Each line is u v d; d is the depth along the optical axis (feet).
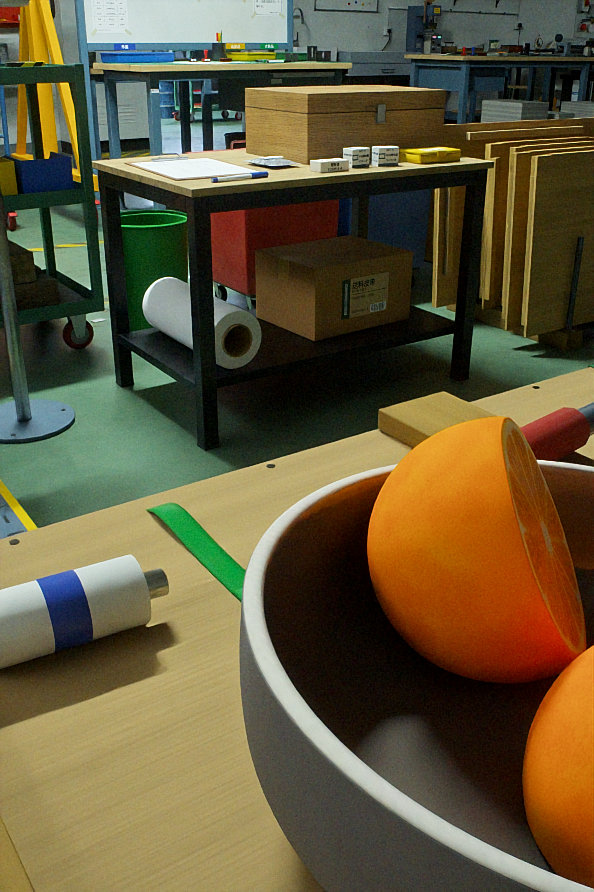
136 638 1.236
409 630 0.994
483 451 0.961
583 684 0.818
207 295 6.291
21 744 1.046
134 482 6.309
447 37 31.023
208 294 6.293
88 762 1.021
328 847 0.685
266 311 8.092
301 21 26.647
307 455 1.782
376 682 1.061
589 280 9.109
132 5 15.377
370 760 0.934
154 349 7.404
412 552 0.955
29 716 1.090
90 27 15.108
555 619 0.934
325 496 1.081
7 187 7.963
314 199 6.514
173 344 7.527
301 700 0.715
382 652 1.118
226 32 16.571
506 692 1.061
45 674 1.163
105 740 1.054
